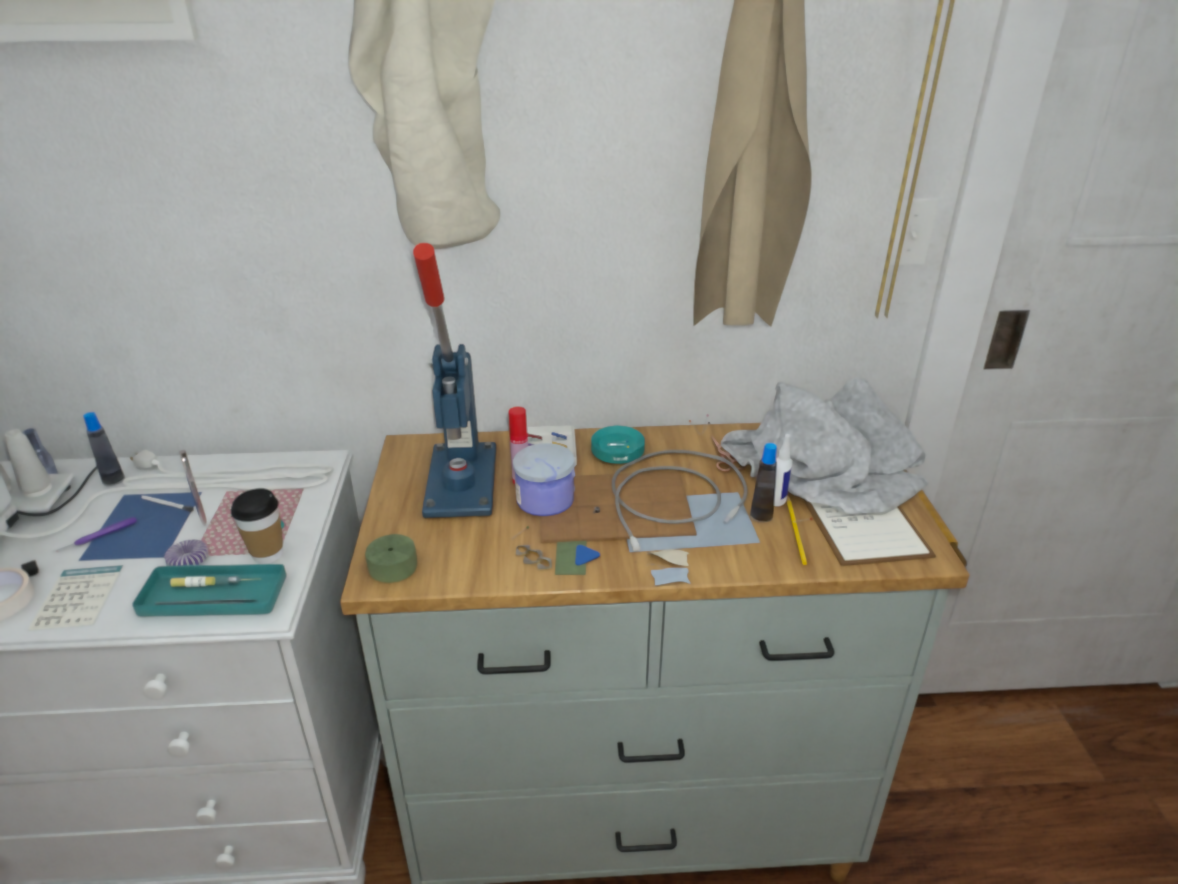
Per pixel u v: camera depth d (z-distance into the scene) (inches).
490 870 61.98
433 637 49.06
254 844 56.15
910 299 58.48
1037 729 79.19
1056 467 68.26
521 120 50.68
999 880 66.96
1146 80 52.43
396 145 45.45
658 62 49.39
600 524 51.47
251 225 53.13
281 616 46.27
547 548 49.86
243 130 50.09
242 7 46.66
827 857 63.59
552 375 60.06
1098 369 63.51
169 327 56.47
